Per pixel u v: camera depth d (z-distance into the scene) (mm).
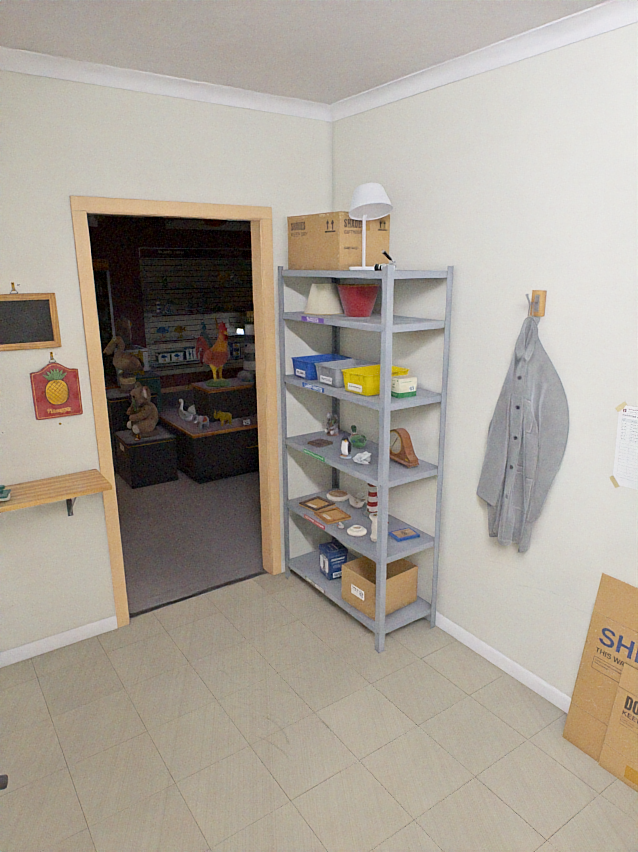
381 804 2083
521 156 2286
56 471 2762
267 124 2988
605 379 2146
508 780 2177
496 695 2604
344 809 2064
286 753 2300
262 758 2277
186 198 2835
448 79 2505
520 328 2411
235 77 2636
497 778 2186
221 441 5085
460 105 2485
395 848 1926
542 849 1921
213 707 2540
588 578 2331
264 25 2059
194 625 3115
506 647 2744
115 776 2201
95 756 2290
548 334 2310
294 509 3365
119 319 7473
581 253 2147
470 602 2892
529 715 2489
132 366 5267
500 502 2535
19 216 2458
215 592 3426
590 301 2147
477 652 2886
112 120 2580
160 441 5039
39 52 2315
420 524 3108
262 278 3151
